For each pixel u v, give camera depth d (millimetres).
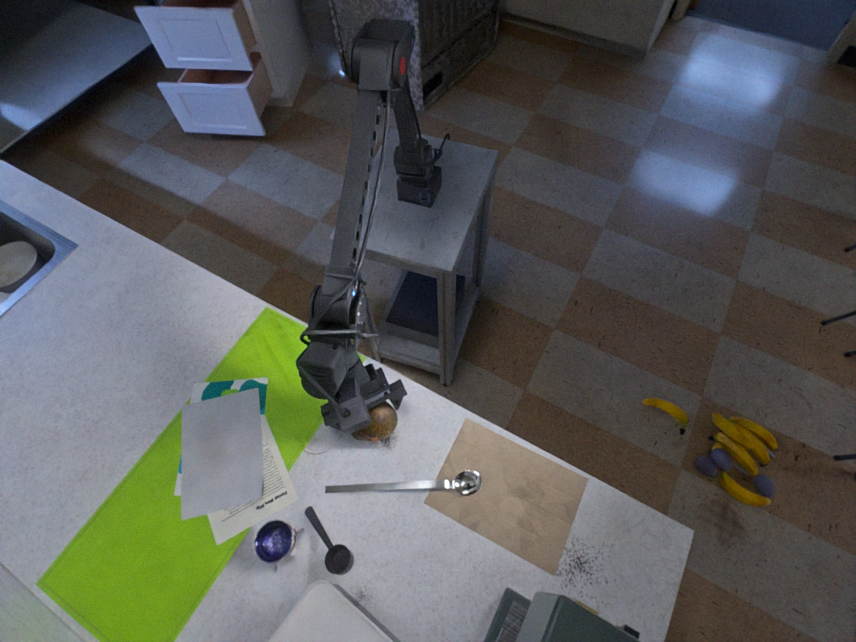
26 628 671
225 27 2099
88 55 2693
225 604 750
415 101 2614
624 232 2229
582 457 1726
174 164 2548
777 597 1491
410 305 1776
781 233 2200
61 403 927
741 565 1539
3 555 794
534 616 440
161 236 2301
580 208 2309
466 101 2732
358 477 842
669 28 3040
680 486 1666
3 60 2702
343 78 2874
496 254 2187
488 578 758
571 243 2206
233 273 2178
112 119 2753
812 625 1451
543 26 3034
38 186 1227
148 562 782
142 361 967
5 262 1311
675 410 1762
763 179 2371
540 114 2658
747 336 1945
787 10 3111
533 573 759
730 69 2814
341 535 796
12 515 826
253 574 770
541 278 2115
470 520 800
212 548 790
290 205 2374
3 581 746
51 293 1058
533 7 2877
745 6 3145
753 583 1513
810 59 2844
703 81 2765
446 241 1212
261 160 2541
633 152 2490
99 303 1040
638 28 2672
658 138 2537
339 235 729
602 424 1783
